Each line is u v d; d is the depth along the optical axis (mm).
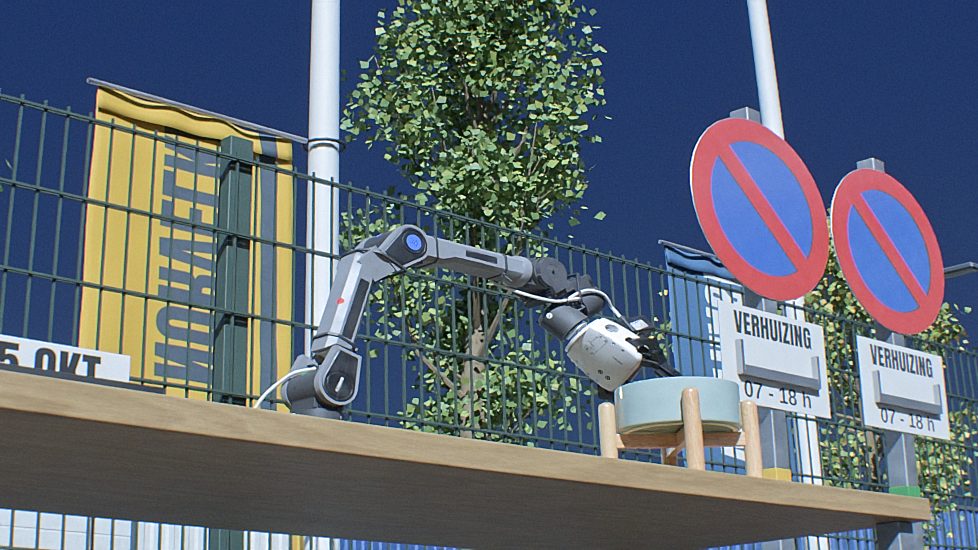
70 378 1394
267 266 3934
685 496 1835
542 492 1770
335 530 2095
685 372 4984
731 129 2726
